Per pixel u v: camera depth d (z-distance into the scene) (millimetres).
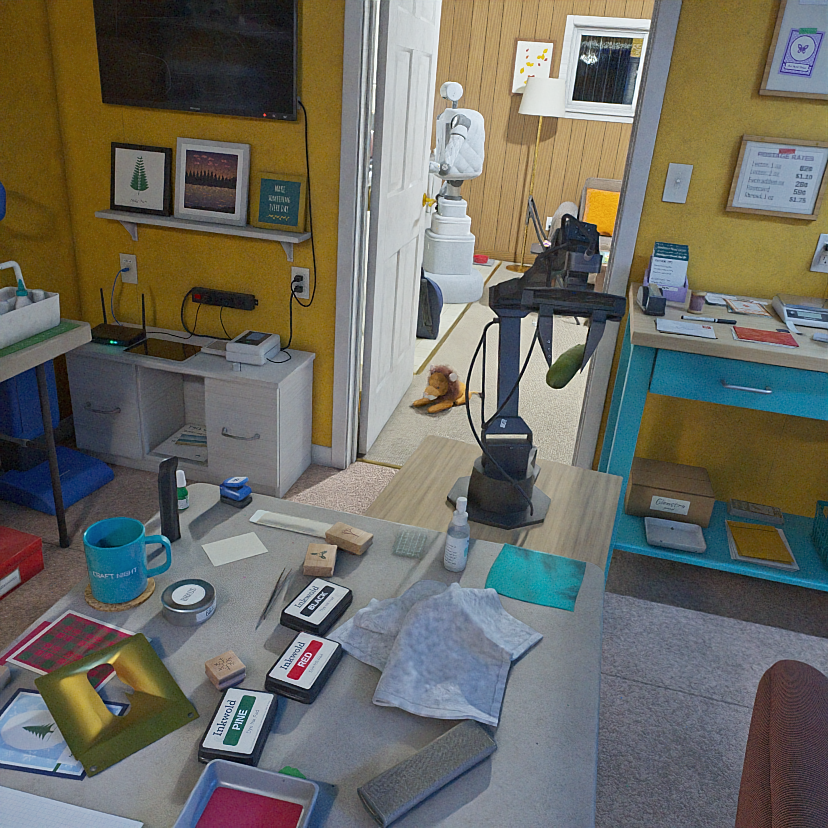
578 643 1048
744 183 2235
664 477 2438
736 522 2403
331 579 1141
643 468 2486
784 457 2530
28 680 915
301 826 732
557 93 5840
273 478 2687
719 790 1718
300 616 1028
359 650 998
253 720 858
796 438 2496
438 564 1196
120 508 2614
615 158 6261
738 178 2235
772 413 2485
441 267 5357
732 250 2326
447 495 1541
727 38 2118
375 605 1068
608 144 6233
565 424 3554
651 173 2301
